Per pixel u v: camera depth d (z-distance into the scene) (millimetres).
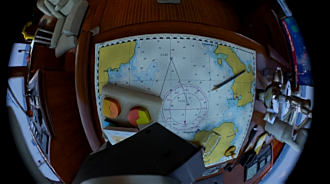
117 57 230
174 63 225
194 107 235
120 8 991
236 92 224
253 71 209
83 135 762
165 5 965
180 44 217
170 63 226
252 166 213
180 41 216
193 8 946
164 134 73
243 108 229
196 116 239
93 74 240
